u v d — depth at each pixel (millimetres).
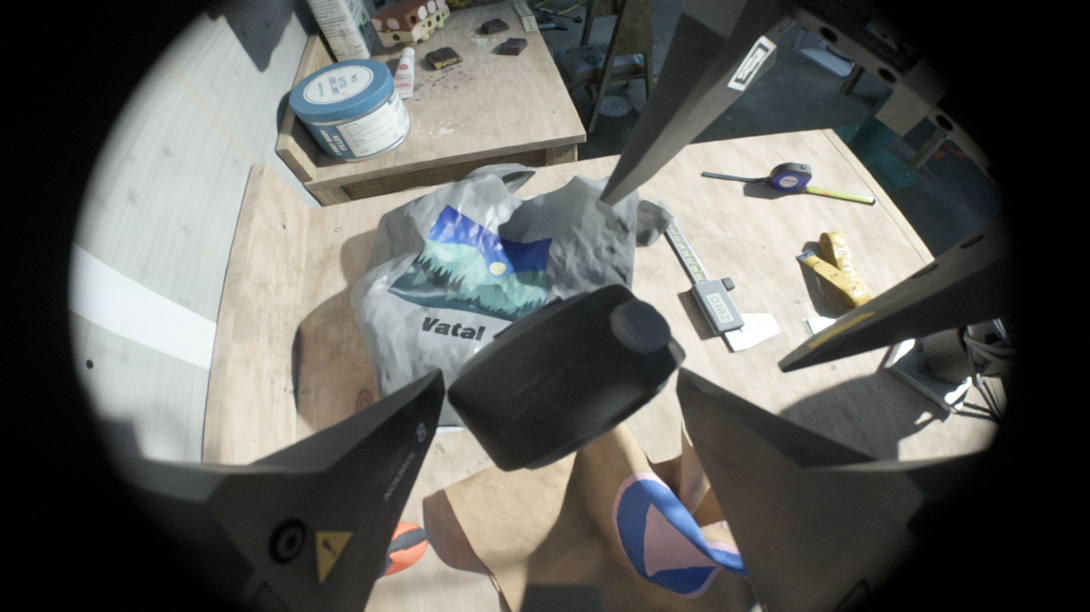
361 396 393
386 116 518
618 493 308
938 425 342
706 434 101
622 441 320
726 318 397
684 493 294
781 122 1814
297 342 422
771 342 396
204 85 355
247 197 401
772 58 121
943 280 84
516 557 313
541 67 640
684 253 447
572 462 338
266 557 53
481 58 665
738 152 523
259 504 54
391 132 541
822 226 459
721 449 94
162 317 273
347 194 587
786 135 536
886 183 1593
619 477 308
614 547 315
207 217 345
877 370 374
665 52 2135
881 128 1423
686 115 109
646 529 273
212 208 354
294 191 519
